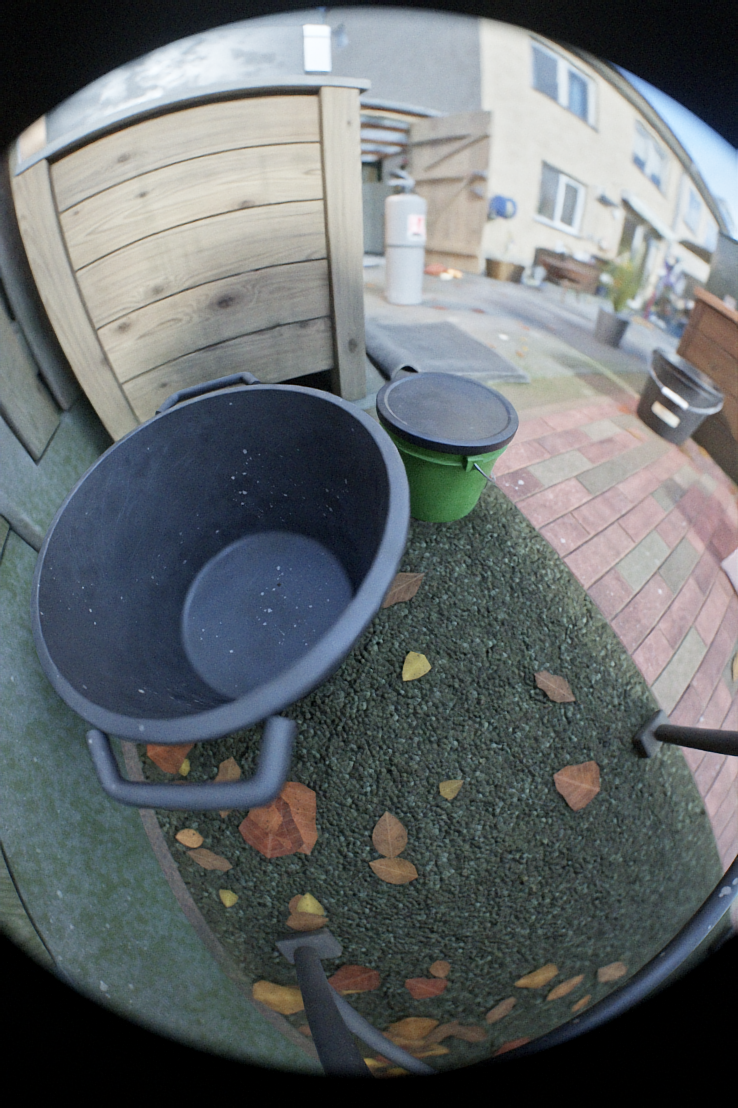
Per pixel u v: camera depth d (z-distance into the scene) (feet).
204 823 0.801
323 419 1.000
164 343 1.409
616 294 3.419
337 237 1.283
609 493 1.774
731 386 1.586
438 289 5.594
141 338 1.300
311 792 0.913
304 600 1.374
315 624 1.309
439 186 5.846
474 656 1.229
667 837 0.546
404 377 1.446
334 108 0.510
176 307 1.276
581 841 0.690
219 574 1.452
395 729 1.070
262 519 1.515
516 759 0.958
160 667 0.931
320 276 1.521
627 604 1.310
